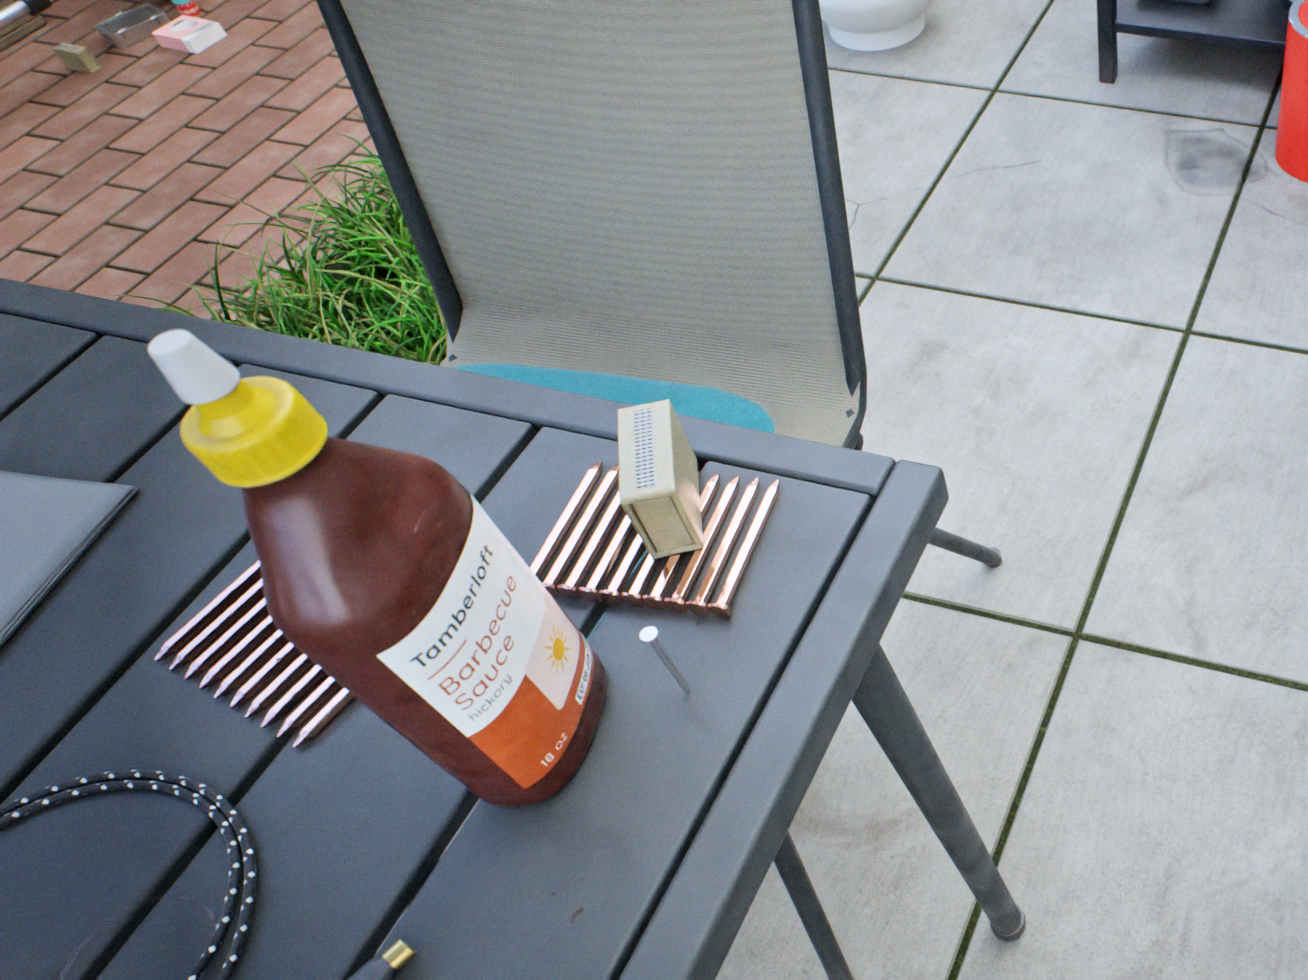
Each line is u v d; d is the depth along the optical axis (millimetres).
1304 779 1249
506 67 906
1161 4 2060
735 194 939
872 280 1795
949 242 1845
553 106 922
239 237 1909
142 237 1920
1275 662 1342
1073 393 1624
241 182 2007
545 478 583
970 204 1906
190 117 2145
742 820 463
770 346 1031
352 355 643
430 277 1047
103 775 481
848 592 532
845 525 558
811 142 890
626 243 996
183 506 578
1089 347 1682
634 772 479
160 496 583
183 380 304
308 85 2202
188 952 438
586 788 475
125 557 559
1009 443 1568
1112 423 1586
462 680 398
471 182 986
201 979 431
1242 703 1309
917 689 1331
